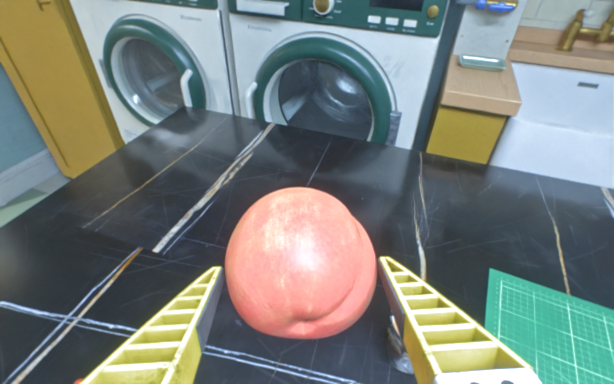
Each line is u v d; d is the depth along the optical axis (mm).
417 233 666
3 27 1338
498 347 113
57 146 1712
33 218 670
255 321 162
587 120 1202
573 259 624
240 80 1110
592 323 521
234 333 497
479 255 626
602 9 1132
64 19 1198
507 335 503
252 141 920
